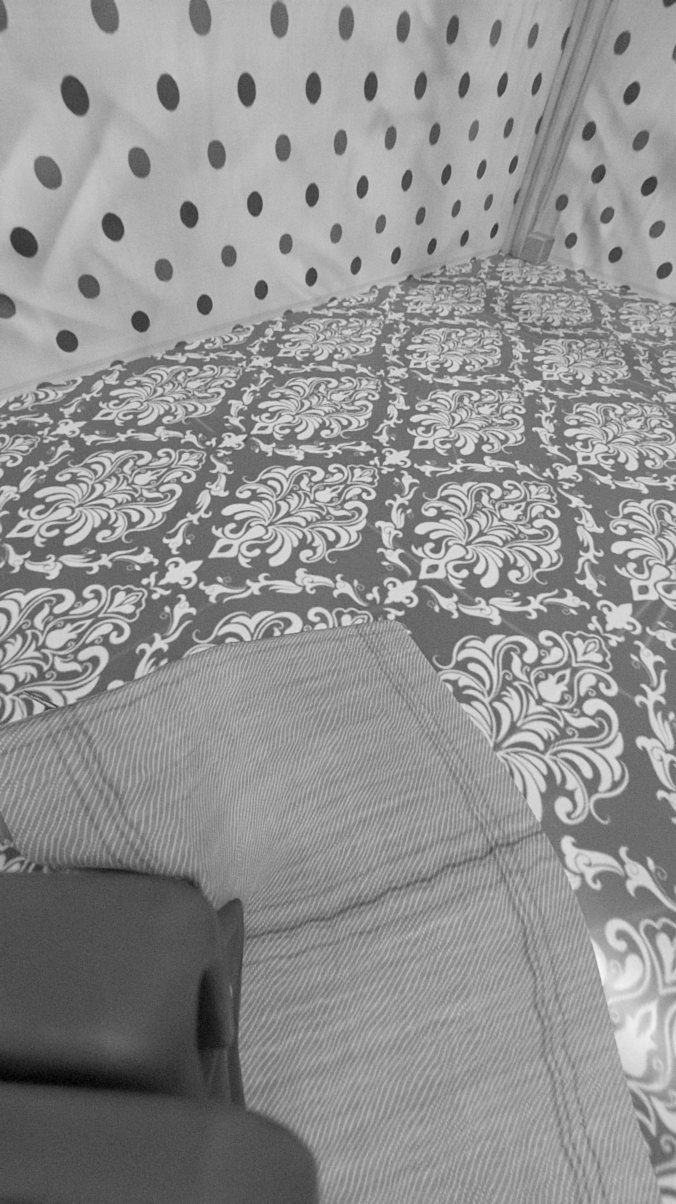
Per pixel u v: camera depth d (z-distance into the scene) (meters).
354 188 0.390
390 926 0.129
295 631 0.213
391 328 0.422
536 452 0.310
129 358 0.363
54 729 0.121
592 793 0.173
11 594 0.220
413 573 0.238
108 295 0.323
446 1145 0.114
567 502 0.278
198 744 0.144
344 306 0.450
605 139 0.461
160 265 0.332
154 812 0.112
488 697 0.196
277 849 0.140
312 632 0.202
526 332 0.430
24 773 0.110
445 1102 0.117
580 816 0.168
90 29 0.233
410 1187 0.110
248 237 0.360
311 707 0.179
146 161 0.286
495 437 0.319
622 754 0.183
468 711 0.192
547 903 0.133
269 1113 0.118
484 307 0.463
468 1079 0.118
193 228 0.330
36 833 0.103
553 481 0.291
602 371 0.387
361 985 0.126
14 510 0.256
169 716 0.143
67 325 0.319
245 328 0.410
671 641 0.218
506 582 0.237
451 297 0.476
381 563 0.242
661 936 0.146
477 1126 0.115
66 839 0.104
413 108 0.376
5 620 0.211
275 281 0.401
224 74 0.282
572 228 0.524
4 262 0.274
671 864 0.159
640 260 0.491
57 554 0.237
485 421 0.331
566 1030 0.123
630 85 0.426
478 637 0.215
